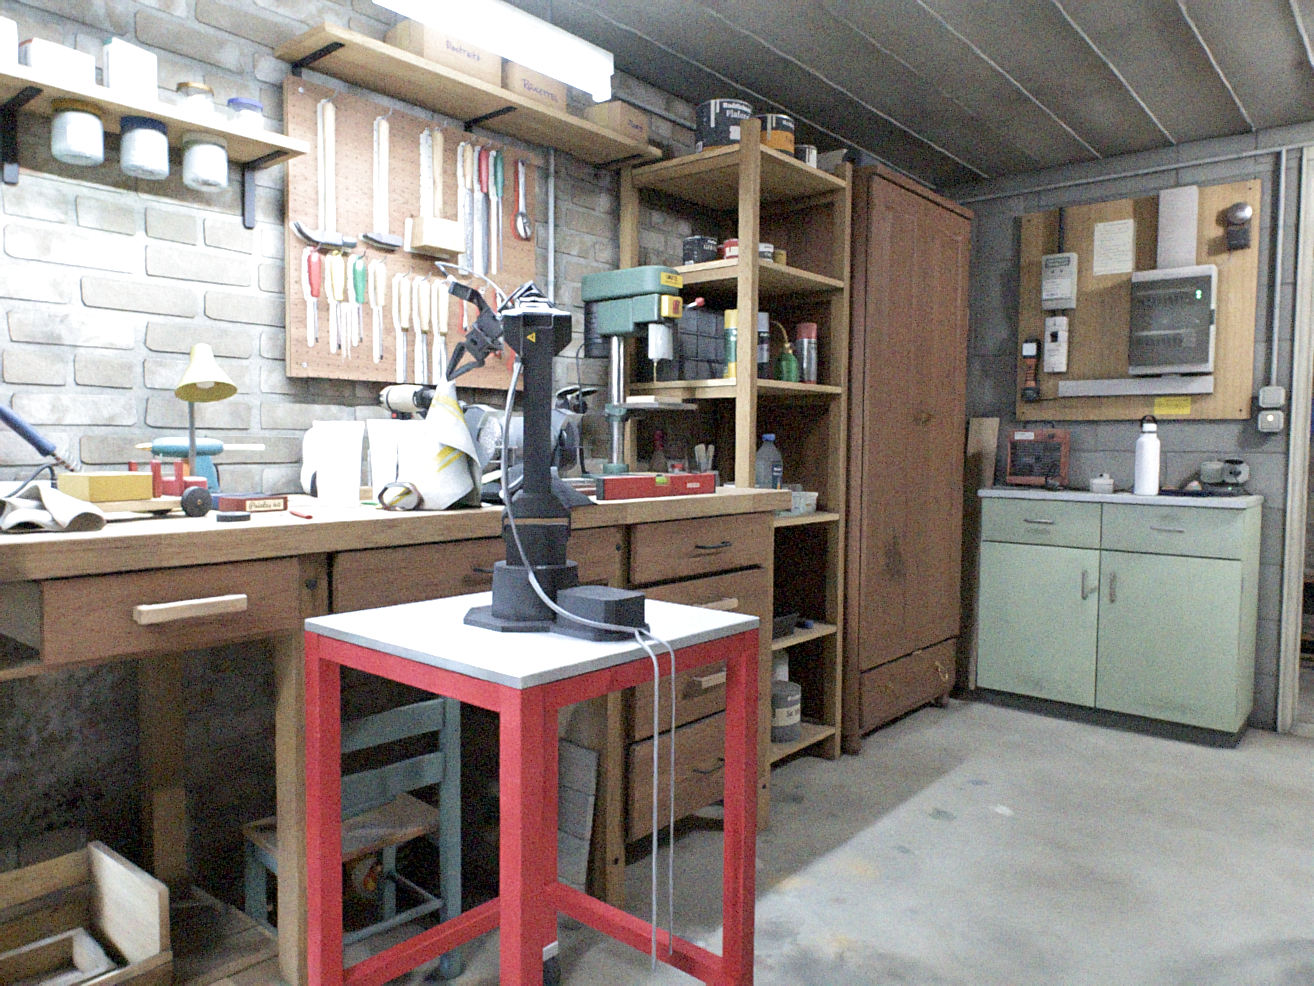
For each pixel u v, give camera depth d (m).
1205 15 2.406
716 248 2.785
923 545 3.278
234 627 1.303
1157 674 3.202
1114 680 3.292
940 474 3.368
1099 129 3.284
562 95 2.379
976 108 3.082
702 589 2.139
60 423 1.701
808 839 2.377
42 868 1.500
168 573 1.232
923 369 3.218
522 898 1.049
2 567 1.080
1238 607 3.038
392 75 2.065
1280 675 3.284
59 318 1.693
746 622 1.366
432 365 2.271
